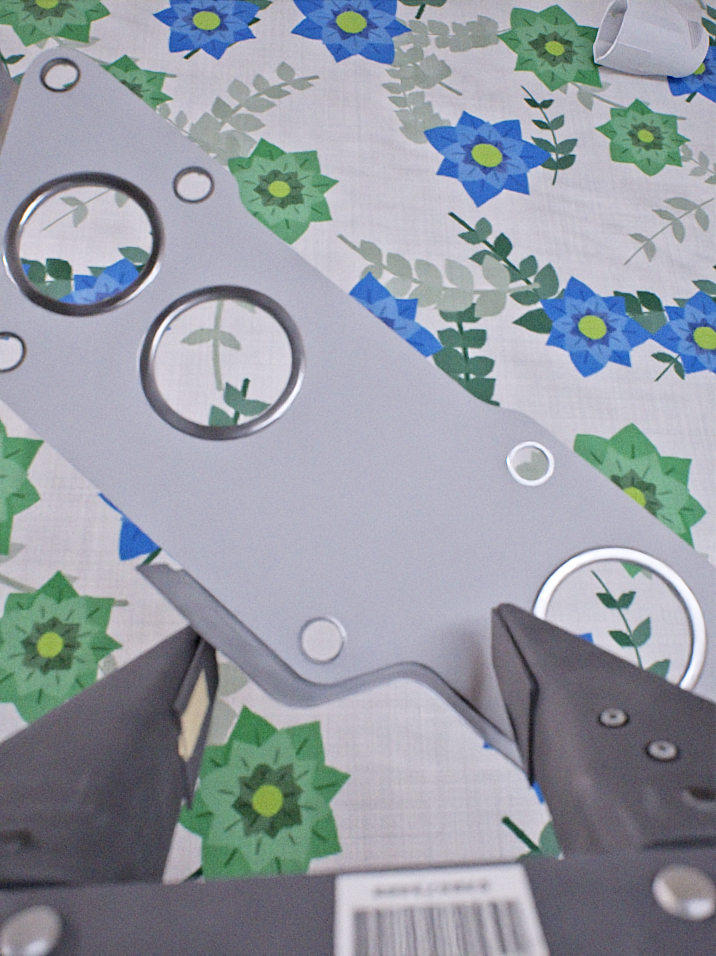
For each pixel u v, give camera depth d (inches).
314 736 15.66
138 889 3.50
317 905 3.37
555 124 23.22
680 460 19.19
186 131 21.42
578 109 23.59
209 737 15.42
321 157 21.64
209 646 6.65
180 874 14.44
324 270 20.15
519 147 22.68
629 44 23.12
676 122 23.87
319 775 15.39
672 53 23.37
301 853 14.81
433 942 3.15
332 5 24.09
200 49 22.70
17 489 16.92
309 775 15.37
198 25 23.07
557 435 19.06
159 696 5.59
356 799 15.30
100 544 16.67
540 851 15.33
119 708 5.40
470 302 20.31
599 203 22.20
